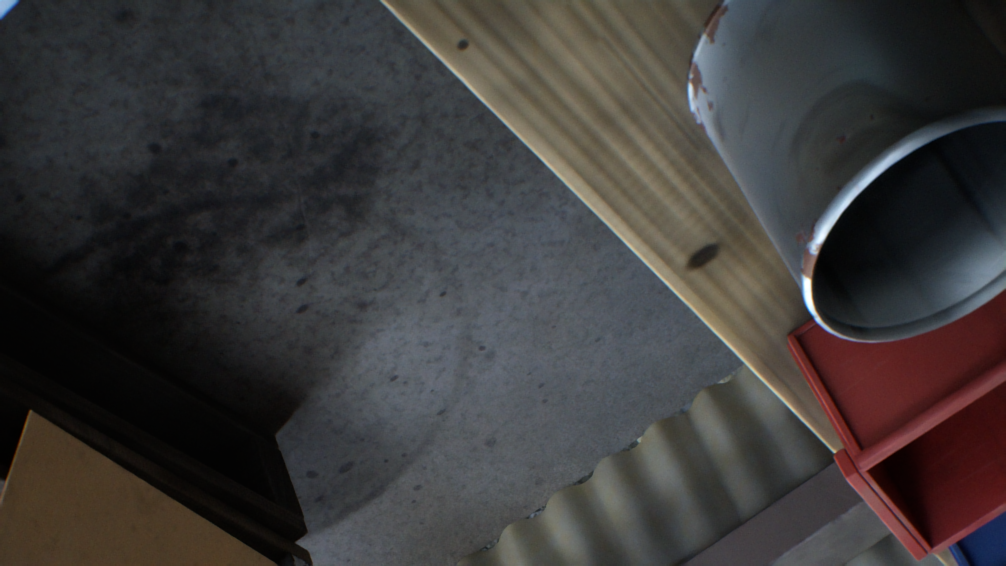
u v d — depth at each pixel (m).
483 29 0.601
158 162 1.723
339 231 1.874
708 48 0.632
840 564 2.108
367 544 2.323
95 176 1.710
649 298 2.125
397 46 1.709
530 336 2.108
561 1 0.603
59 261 1.778
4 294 1.757
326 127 1.758
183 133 1.705
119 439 1.790
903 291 0.650
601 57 0.628
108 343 1.869
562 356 2.156
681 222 0.710
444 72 1.753
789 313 0.779
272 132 1.741
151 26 1.598
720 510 2.241
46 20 1.556
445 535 2.365
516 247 1.982
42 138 1.654
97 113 1.653
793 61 0.599
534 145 0.651
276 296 1.918
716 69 0.629
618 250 2.041
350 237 1.886
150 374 1.915
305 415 2.085
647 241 0.712
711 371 2.277
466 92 1.782
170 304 1.875
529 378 2.168
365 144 1.792
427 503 2.297
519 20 0.603
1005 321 0.738
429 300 2.002
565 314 2.098
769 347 0.793
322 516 2.245
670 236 0.714
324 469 2.174
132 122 1.675
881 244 0.663
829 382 0.771
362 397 2.094
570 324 2.115
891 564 2.095
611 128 0.657
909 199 0.667
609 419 2.285
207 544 1.758
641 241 0.711
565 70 0.627
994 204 0.643
